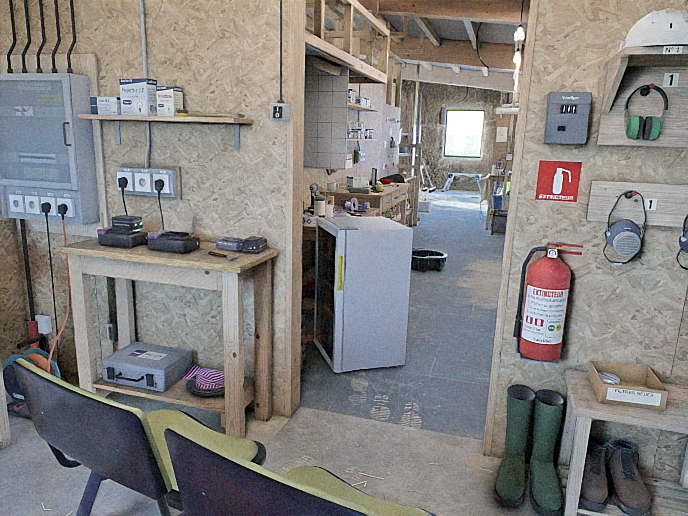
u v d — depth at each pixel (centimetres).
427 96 1402.7
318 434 246.5
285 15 218.4
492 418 229.0
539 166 201.7
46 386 128.0
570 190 200.3
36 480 208.1
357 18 737.1
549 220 205.3
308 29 415.1
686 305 197.5
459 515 196.3
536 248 199.2
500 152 788.1
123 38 242.5
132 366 241.8
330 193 482.7
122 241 231.8
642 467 215.1
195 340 266.8
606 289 204.6
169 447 109.5
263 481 94.1
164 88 229.9
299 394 268.7
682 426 173.7
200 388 236.6
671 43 153.4
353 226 304.1
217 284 214.6
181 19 232.2
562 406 206.4
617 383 196.0
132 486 125.1
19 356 251.4
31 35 256.7
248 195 240.9
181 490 113.8
